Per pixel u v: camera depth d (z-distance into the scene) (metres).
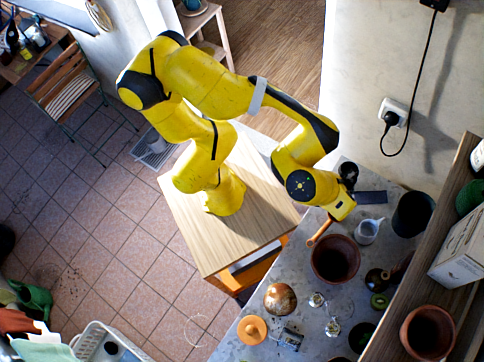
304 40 2.609
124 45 1.651
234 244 1.226
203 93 0.683
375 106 0.948
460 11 0.555
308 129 0.739
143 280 1.943
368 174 1.128
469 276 0.473
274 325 0.961
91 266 2.020
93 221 2.155
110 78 2.250
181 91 0.697
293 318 0.963
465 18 0.559
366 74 0.867
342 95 1.001
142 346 1.776
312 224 1.080
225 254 1.214
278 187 1.300
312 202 0.728
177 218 1.299
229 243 1.230
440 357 0.448
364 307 0.947
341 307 0.957
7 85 2.953
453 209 0.627
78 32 1.883
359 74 0.884
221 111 0.707
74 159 2.402
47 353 0.939
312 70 2.460
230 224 1.261
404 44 0.710
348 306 0.955
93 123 2.527
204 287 1.883
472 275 0.464
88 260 2.040
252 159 1.367
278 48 2.602
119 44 1.677
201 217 1.288
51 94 1.792
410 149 0.998
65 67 1.757
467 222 0.518
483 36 0.562
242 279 1.730
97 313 1.884
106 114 2.546
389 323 0.557
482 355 0.442
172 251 2.002
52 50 2.595
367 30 0.746
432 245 0.604
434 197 1.111
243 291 1.847
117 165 2.321
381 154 1.118
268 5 2.862
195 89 0.680
